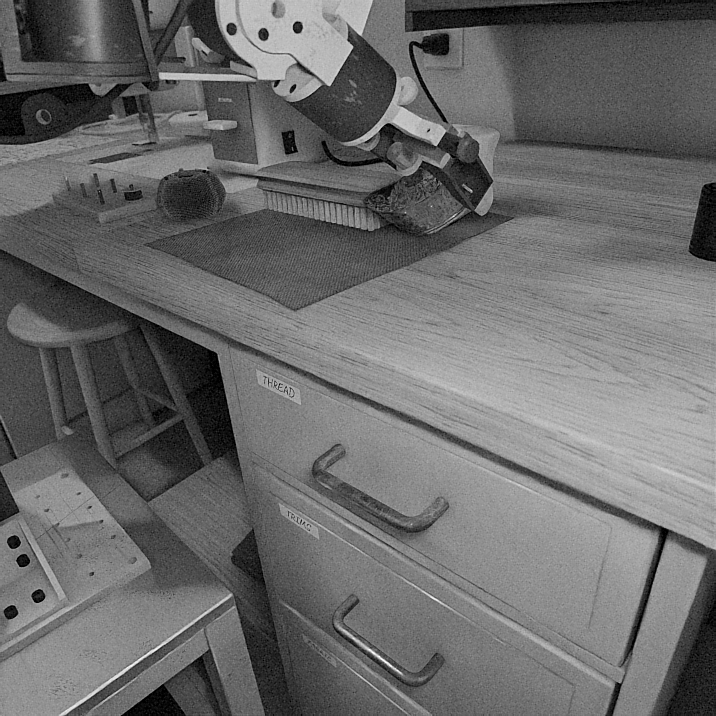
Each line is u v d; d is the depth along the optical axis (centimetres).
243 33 28.5
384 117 35.2
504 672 41.2
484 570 38.0
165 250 50.7
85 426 149.2
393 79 35.1
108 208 60.2
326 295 40.3
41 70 26.2
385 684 55.3
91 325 107.6
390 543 44.9
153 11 73.3
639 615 32.9
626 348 32.0
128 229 57.3
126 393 142.7
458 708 47.6
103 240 54.8
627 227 49.2
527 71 81.7
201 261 47.6
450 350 33.0
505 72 83.8
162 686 68.2
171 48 89.5
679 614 29.6
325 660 62.0
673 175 63.3
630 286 39.0
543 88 81.2
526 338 33.6
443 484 37.3
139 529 60.3
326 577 53.6
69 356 140.7
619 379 29.4
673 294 37.5
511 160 73.5
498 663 41.3
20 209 67.6
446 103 92.1
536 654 38.3
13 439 136.0
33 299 120.4
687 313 35.1
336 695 64.2
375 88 34.1
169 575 54.9
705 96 68.8
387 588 47.2
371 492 43.0
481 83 86.9
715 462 23.7
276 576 61.9
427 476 38.0
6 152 105.7
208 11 28.6
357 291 40.8
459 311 37.2
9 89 122.1
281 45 29.4
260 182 58.0
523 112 84.5
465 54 86.7
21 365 132.6
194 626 50.6
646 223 49.9
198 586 53.6
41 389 137.7
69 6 25.3
